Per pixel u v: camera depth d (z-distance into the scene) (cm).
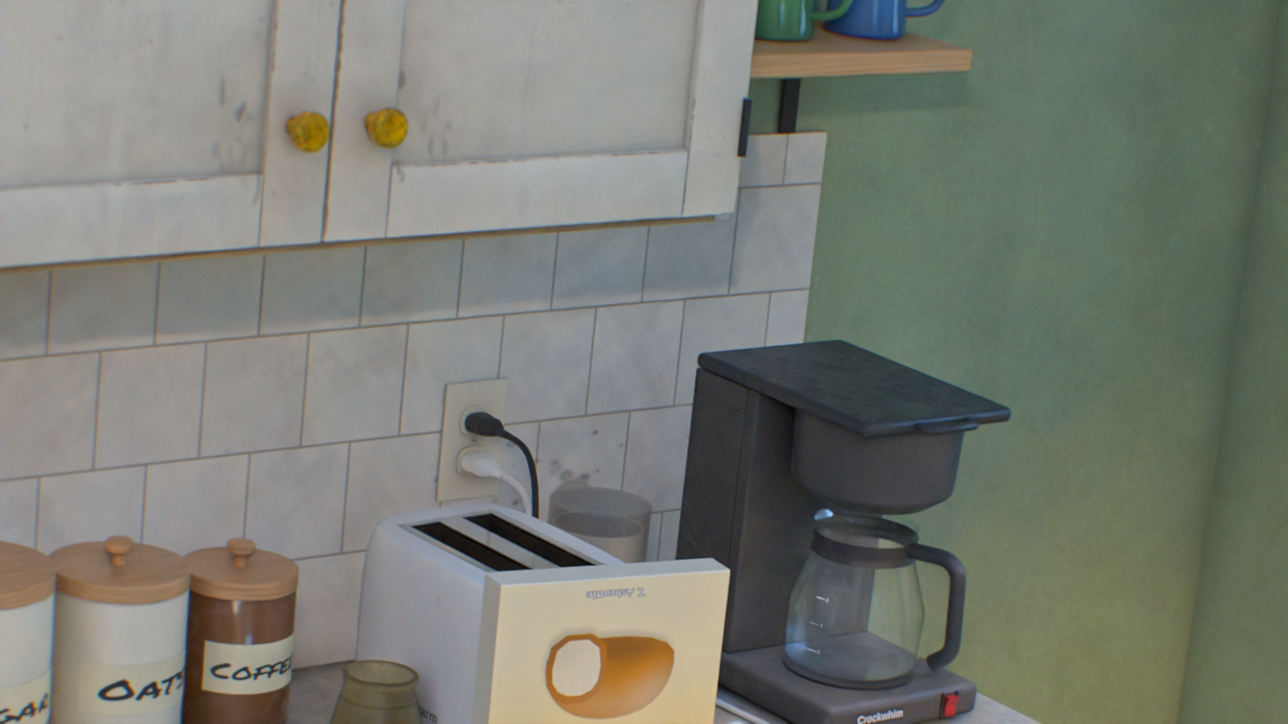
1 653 294.4
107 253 271.9
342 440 331.8
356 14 279.5
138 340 314.6
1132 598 408.0
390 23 281.7
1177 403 403.0
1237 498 408.0
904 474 328.6
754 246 356.0
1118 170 386.0
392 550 314.7
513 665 289.4
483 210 292.9
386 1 280.9
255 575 316.1
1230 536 409.5
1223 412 408.3
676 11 300.2
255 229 279.7
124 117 270.1
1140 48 382.7
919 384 337.8
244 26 274.4
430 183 288.8
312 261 323.7
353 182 284.1
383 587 315.9
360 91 281.9
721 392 338.4
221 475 324.5
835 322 366.8
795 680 337.0
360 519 335.7
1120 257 390.2
